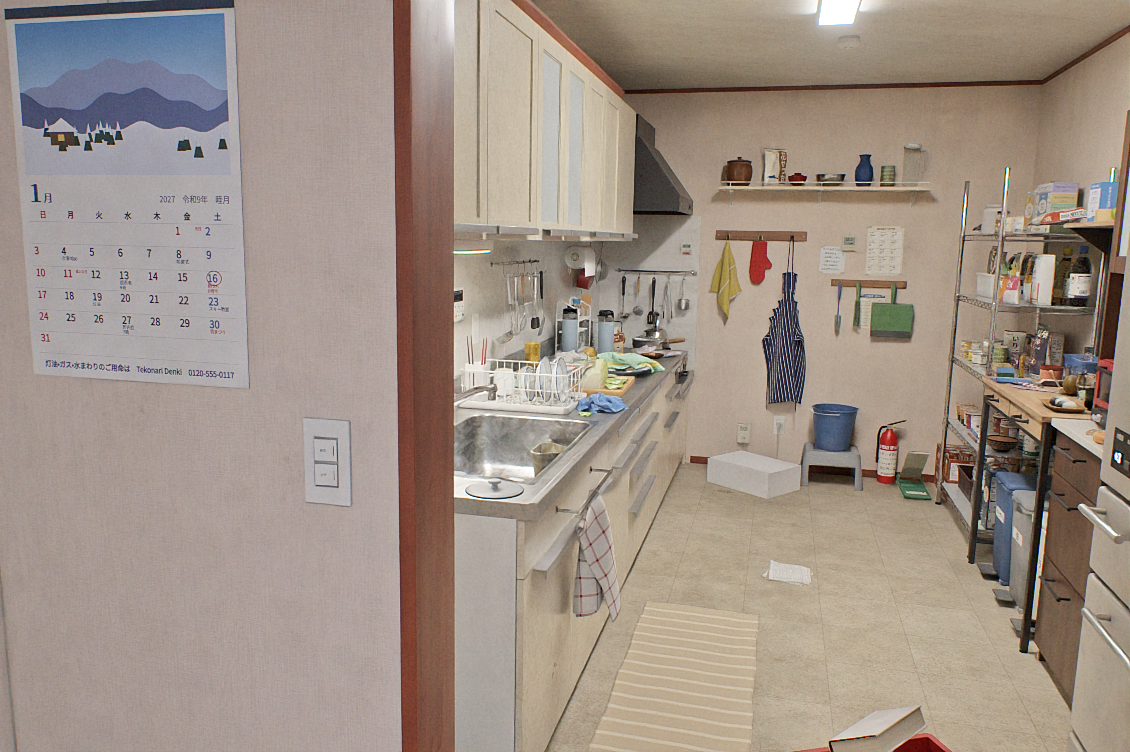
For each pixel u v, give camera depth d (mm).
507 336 3549
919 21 3635
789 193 5280
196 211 1162
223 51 1117
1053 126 4617
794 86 5174
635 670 2915
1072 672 2662
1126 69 3652
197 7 1115
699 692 2784
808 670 2949
